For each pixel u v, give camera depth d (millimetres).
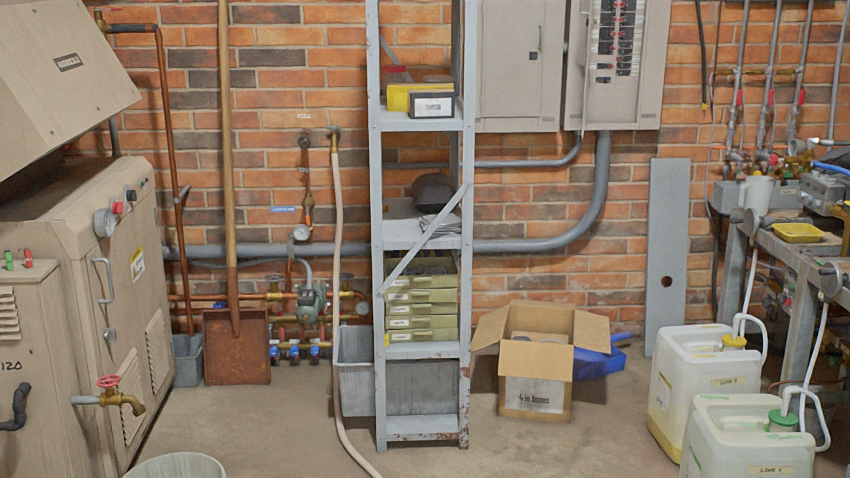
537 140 3051
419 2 2858
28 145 1830
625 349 3263
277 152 3010
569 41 2831
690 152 3100
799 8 2940
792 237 2356
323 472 2475
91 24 2414
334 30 2874
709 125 3069
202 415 2786
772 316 2807
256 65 2899
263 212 3085
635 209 3166
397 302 2474
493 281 3235
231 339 2970
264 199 3068
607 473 2471
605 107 2941
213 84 2913
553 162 3051
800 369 2322
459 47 2621
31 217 2000
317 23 2862
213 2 2819
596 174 3047
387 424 2611
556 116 2918
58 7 2243
